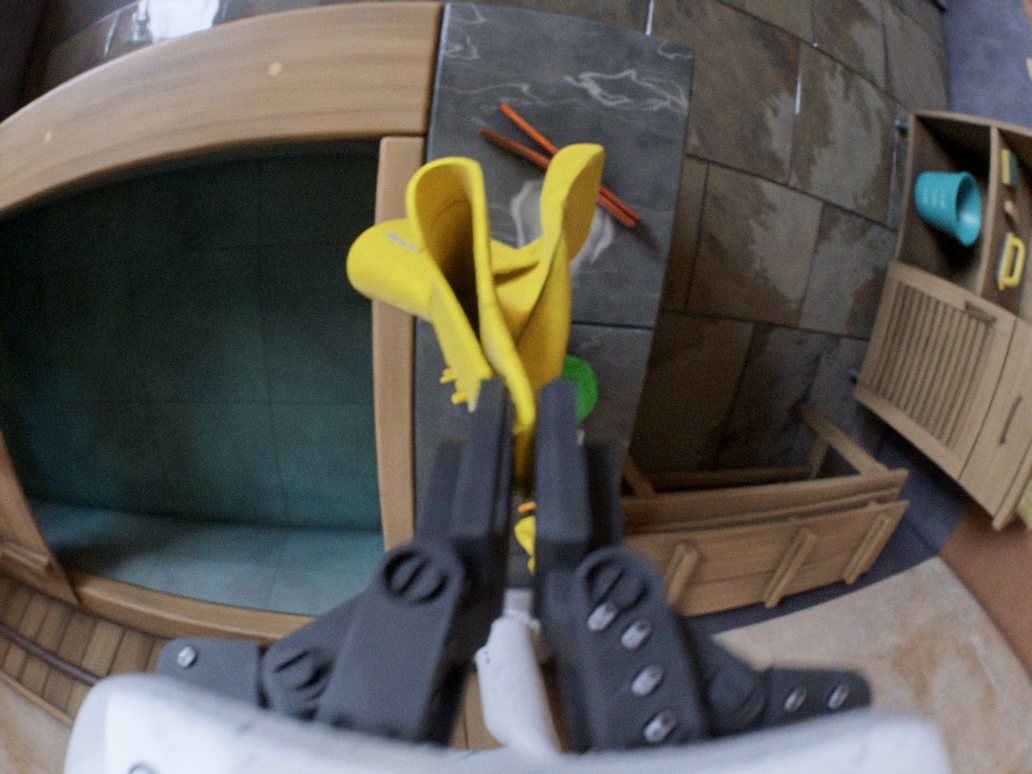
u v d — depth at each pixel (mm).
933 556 1097
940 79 818
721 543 780
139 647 612
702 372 1181
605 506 76
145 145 329
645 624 53
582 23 362
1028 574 663
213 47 301
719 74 834
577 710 62
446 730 59
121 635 614
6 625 387
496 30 356
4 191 263
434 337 493
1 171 245
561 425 80
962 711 531
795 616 940
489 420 81
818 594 1003
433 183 147
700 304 1094
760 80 845
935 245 1012
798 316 1151
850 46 790
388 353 493
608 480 81
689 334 1125
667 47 381
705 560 794
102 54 515
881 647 806
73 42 440
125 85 283
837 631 879
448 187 151
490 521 65
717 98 863
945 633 789
